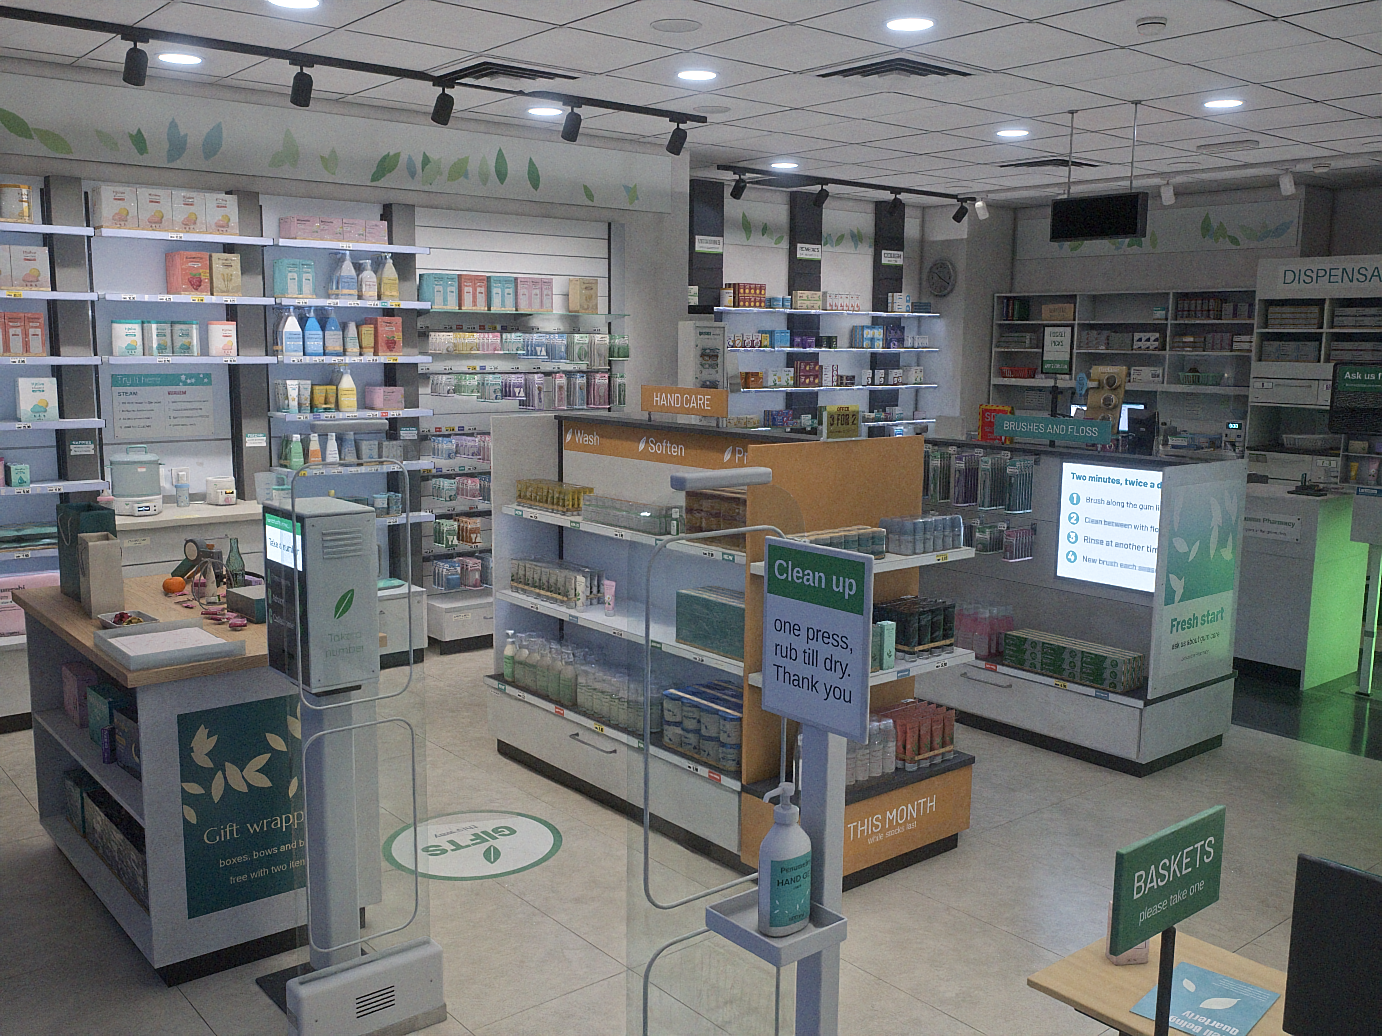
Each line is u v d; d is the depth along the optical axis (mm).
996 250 11041
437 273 6566
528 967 3437
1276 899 3905
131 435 5890
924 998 3296
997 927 3702
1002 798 4748
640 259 7691
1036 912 3801
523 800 4675
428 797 4694
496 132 6953
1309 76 5509
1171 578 4907
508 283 6845
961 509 5931
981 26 4720
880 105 6332
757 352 10044
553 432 5216
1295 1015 2157
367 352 6363
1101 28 4725
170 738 3199
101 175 5694
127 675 3092
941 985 3364
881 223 10666
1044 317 10736
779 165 8513
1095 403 7181
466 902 3827
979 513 5850
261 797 3374
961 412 11003
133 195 5563
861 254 10671
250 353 6105
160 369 5944
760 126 7001
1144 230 6174
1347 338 8781
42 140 5519
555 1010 3218
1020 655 5363
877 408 10918
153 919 3227
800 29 4795
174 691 3191
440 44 5106
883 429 11001
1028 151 7806
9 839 4258
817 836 1712
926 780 4086
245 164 6094
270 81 5889
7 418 5552
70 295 5422
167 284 5886
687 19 4664
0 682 5319
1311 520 6168
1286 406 8780
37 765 4160
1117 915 1571
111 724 3674
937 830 4157
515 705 4991
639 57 5307
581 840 4309
